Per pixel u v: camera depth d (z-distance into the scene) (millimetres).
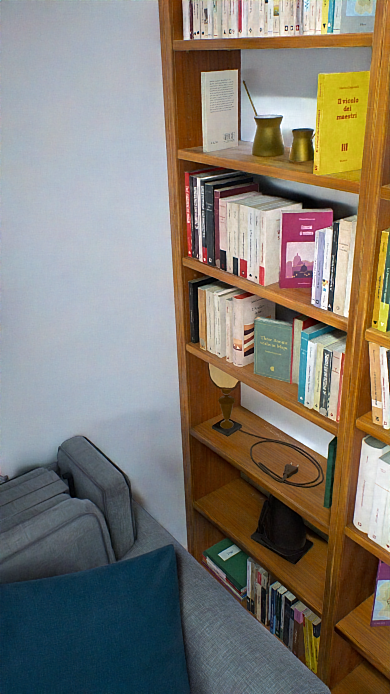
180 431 1854
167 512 1947
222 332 1568
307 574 1664
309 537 1787
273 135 1298
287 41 1087
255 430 1790
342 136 1112
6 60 1185
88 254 1445
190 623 1312
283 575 1664
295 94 1370
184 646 1285
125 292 1549
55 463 1571
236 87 1402
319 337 1315
